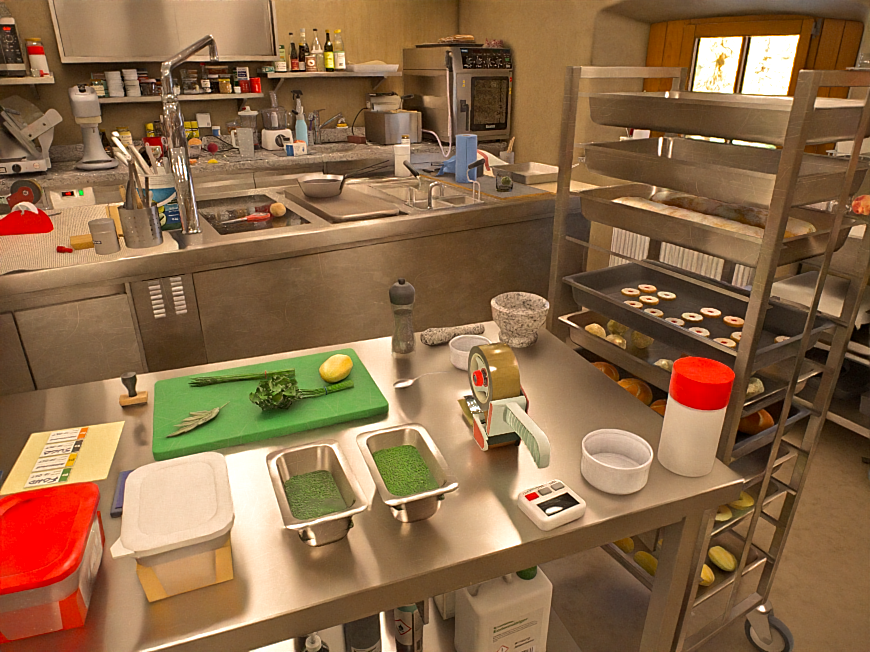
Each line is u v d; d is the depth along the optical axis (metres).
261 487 0.899
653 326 1.313
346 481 0.815
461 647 1.378
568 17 3.999
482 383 0.962
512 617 1.287
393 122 4.585
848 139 1.067
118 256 1.975
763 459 1.461
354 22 4.634
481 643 1.280
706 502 0.903
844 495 2.231
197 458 0.809
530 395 1.149
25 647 0.646
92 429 1.037
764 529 2.070
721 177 1.097
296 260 2.312
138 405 1.114
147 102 4.117
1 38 3.246
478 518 0.838
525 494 0.853
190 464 0.800
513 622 1.295
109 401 1.127
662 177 1.212
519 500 0.849
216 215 2.514
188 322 2.184
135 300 2.062
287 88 4.557
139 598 0.709
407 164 2.641
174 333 2.172
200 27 3.804
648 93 1.440
